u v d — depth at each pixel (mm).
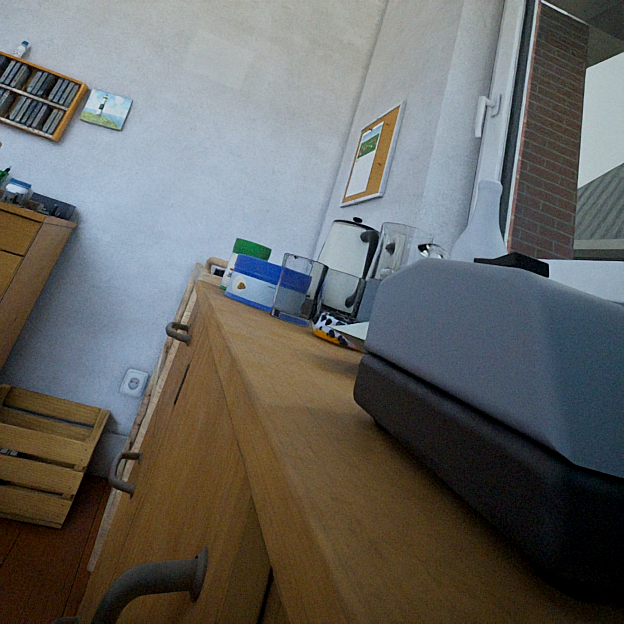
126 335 1635
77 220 1695
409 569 98
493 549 121
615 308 149
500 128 1175
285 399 206
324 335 532
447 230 1159
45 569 1034
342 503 119
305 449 150
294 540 109
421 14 1791
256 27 2172
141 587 193
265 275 708
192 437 359
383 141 1599
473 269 170
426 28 1665
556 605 103
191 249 1788
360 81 2263
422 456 157
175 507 317
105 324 1625
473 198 1200
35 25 1858
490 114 1231
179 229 1796
